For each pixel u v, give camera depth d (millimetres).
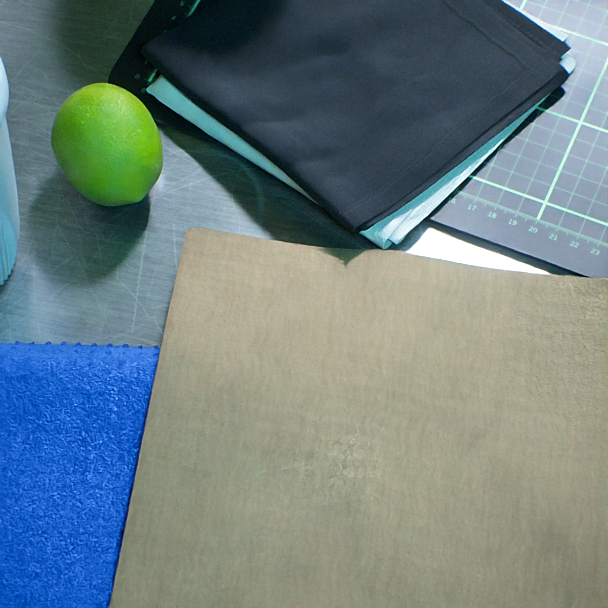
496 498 667
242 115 744
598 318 709
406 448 668
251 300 698
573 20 794
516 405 689
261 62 773
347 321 698
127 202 728
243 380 667
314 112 758
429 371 692
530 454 678
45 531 648
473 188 746
